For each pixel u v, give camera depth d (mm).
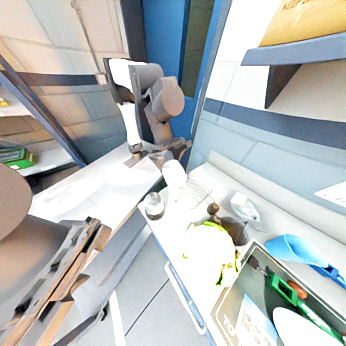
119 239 947
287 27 258
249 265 384
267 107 430
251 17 405
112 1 882
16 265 102
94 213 507
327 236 468
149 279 1022
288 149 450
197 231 378
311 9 240
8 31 754
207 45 640
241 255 412
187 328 877
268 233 462
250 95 464
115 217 494
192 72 1541
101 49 949
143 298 956
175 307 928
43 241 114
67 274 108
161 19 796
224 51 477
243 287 363
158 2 776
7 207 63
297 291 361
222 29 459
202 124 690
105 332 875
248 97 471
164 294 968
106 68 386
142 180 635
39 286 105
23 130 968
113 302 948
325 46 229
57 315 102
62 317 105
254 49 283
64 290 107
